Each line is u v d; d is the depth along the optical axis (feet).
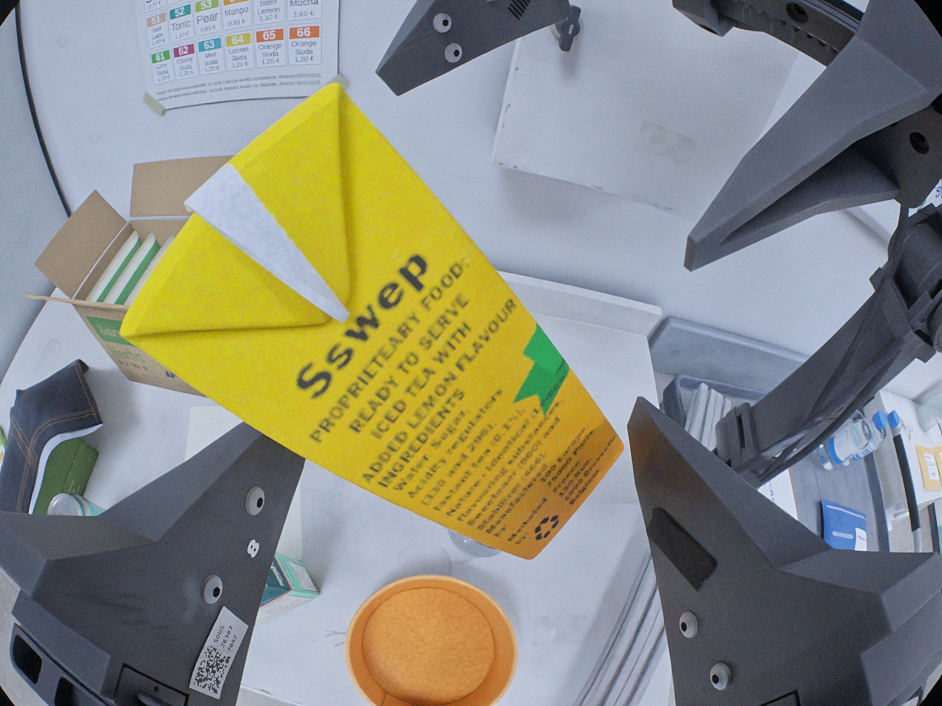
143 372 1.304
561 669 1.062
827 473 1.805
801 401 0.835
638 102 0.915
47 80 0.822
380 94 1.233
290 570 0.919
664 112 0.921
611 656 1.026
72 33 0.681
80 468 1.041
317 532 1.235
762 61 0.689
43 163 1.185
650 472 0.272
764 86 0.750
